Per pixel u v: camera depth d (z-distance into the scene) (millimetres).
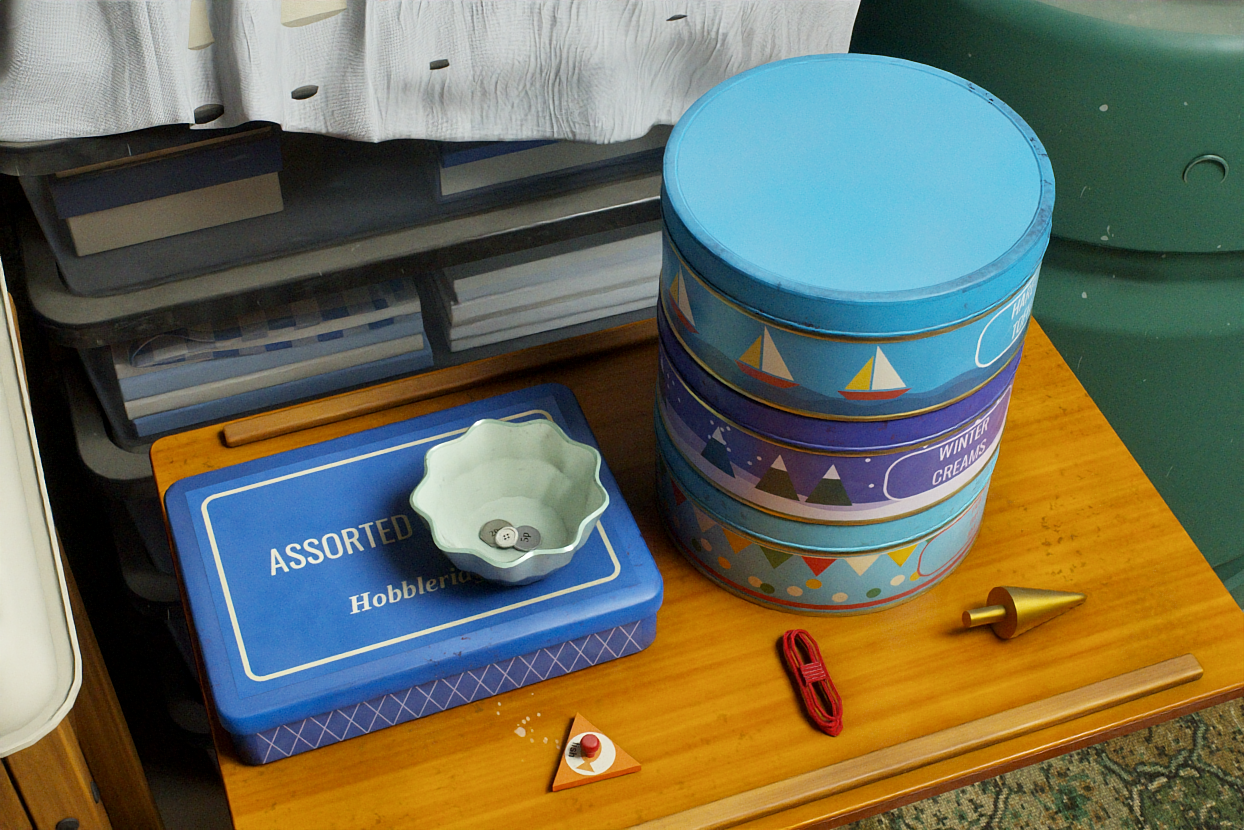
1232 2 1264
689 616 1109
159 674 1656
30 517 1035
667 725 1055
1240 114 1274
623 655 1084
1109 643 1093
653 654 1089
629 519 1089
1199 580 1125
